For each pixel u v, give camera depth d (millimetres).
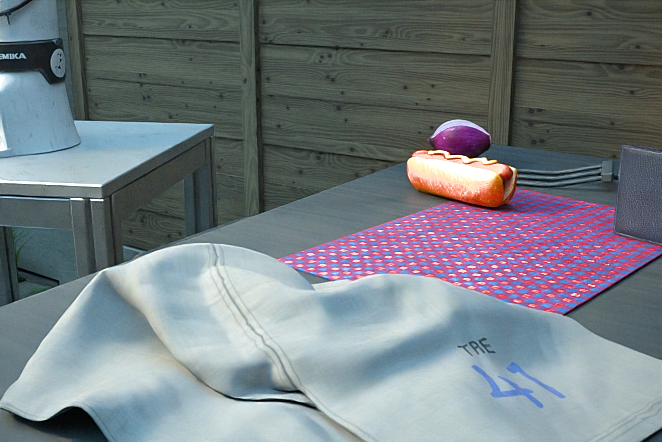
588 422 464
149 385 483
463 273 705
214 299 553
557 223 848
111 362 534
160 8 1822
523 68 1374
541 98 1368
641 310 631
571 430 454
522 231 821
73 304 557
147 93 1908
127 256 2074
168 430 459
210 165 1238
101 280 564
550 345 552
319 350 486
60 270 2210
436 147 1095
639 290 671
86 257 908
